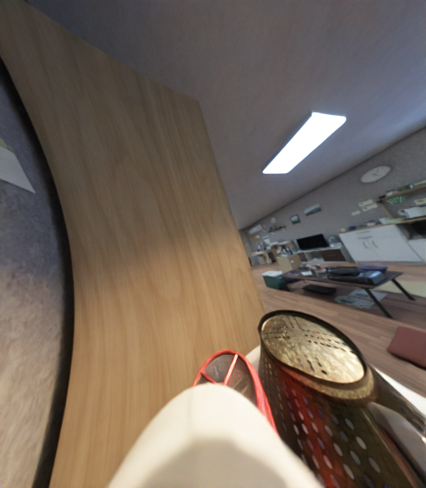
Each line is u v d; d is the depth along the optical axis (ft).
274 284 8.256
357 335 4.028
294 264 9.600
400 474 0.480
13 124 1.110
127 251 1.134
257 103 3.370
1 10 1.321
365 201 9.493
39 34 1.374
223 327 1.283
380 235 8.403
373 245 8.688
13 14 1.344
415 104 5.962
